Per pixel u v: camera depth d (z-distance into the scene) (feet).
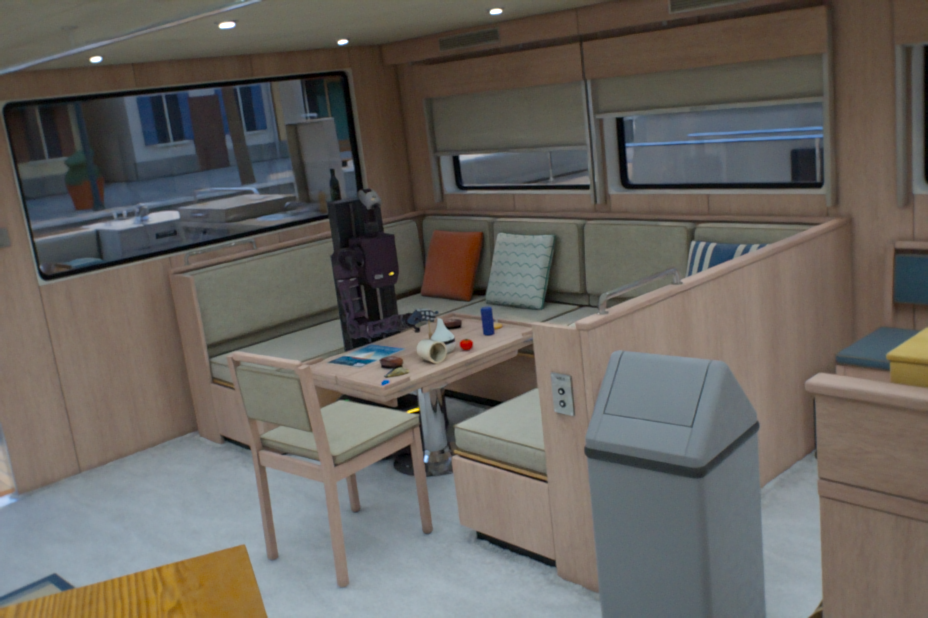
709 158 22.152
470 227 17.654
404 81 18.673
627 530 8.291
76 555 12.161
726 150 21.802
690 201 14.523
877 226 12.505
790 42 12.548
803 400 12.240
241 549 4.612
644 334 9.662
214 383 16.077
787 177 20.777
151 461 15.221
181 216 22.585
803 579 9.599
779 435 11.870
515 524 10.498
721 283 10.604
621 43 14.496
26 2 6.991
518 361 14.867
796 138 18.828
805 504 11.159
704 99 13.871
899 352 5.417
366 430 10.930
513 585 10.156
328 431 11.068
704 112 22.202
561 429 9.598
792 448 12.145
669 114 22.926
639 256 14.888
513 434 10.509
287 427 11.341
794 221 13.184
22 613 4.249
